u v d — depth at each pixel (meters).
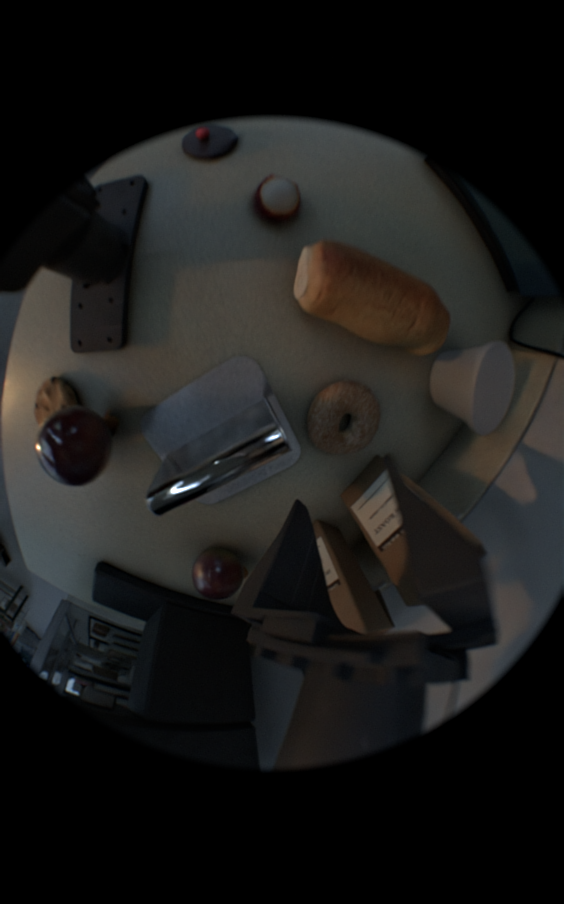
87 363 0.161
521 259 0.100
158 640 0.228
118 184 0.077
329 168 0.102
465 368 0.221
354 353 0.199
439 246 0.145
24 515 0.221
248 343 0.183
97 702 0.103
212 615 0.332
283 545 0.113
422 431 0.253
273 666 0.302
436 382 0.225
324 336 0.188
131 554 0.279
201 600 0.349
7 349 0.654
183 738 0.100
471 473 0.217
